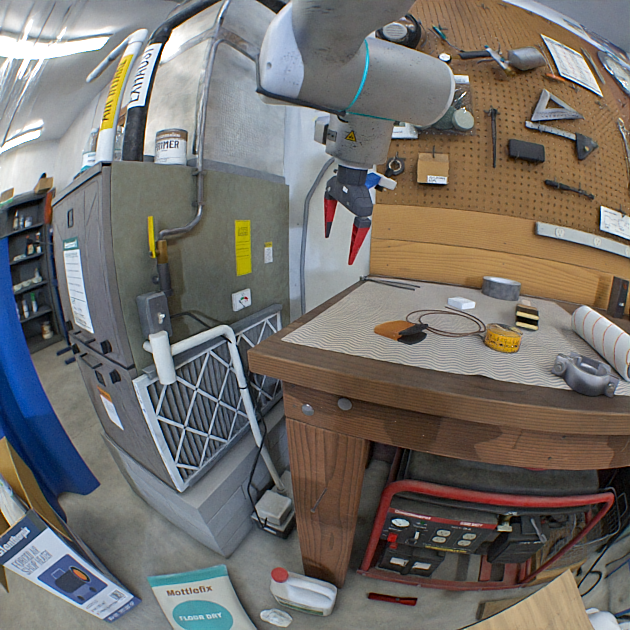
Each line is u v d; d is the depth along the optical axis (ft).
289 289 3.808
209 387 2.473
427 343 1.447
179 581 1.851
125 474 2.863
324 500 1.618
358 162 1.201
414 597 2.041
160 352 1.716
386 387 1.104
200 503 2.108
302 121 3.116
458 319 1.840
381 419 1.249
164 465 2.031
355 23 0.446
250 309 3.046
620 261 2.122
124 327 1.637
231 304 2.730
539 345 1.419
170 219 1.855
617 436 0.804
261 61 0.659
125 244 1.540
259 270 3.089
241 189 2.537
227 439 2.791
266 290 3.288
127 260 1.581
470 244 2.843
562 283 2.541
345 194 1.386
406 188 2.904
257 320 3.028
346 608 1.964
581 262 2.374
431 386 1.057
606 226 2.056
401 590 2.166
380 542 2.612
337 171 1.365
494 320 1.842
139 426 1.953
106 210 1.341
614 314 2.067
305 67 0.605
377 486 3.812
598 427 0.789
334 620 1.793
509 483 1.581
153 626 0.935
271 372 1.308
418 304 2.159
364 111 0.838
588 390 0.887
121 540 2.223
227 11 1.420
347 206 1.399
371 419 1.270
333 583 2.194
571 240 2.292
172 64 1.758
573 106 1.727
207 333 2.151
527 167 2.315
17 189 4.763
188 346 1.968
